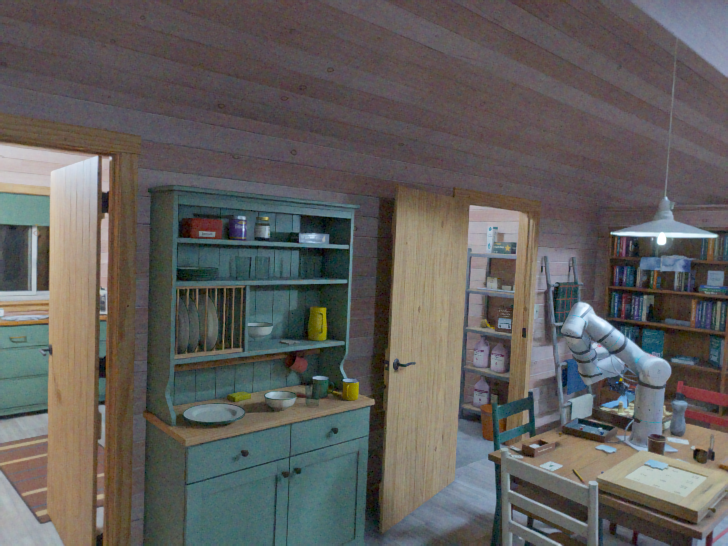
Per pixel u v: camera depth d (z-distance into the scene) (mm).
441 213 3446
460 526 3277
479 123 3383
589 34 2889
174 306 2254
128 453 2402
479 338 5603
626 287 4757
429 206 3311
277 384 2904
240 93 2506
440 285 3503
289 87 2568
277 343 2749
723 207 4501
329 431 2617
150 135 2381
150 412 2414
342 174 3111
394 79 2746
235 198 2404
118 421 2363
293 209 2611
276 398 2618
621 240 4827
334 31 2332
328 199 3057
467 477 3986
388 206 3372
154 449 2383
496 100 3203
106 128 2260
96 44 2037
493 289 5108
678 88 3748
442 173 3687
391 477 3163
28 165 5124
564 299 4655
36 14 1858
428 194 3290
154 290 2372
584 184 4888
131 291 2360
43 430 4554
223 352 2440
